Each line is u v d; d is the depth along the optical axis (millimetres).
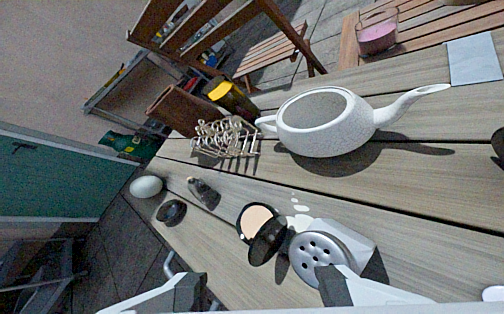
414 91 143
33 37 1535
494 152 146
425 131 184
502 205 128
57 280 1206
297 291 169
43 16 1571
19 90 1494
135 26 482
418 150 178
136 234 1312
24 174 1541
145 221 1344
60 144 1687
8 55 1442
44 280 1262
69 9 1692
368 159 201
